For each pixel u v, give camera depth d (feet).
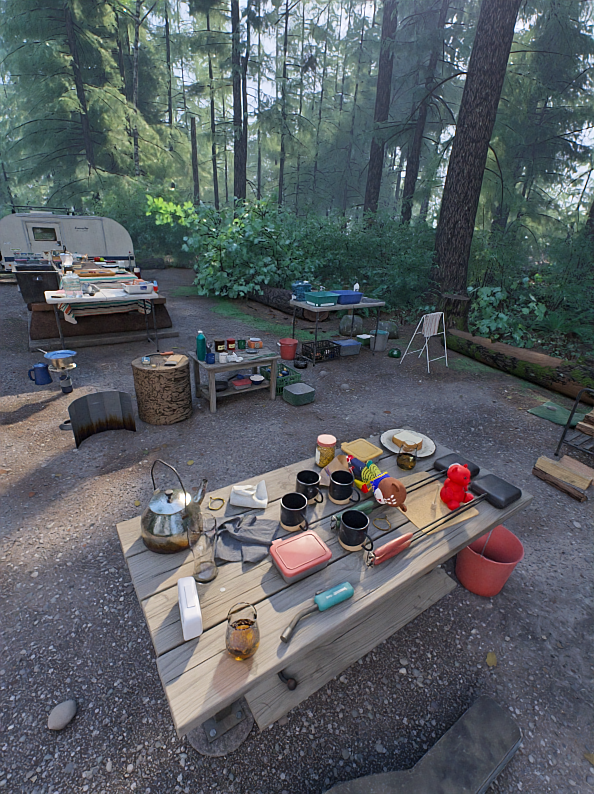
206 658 2.833
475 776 3.823
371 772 4.140
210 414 11.649
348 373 15.605
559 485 8.945
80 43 47.872
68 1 43.329
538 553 7.164
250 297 29.704
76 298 14.287
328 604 3.212
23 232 28.399
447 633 5.643
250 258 28.533
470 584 6.239
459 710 4.727
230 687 2.664
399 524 4.238
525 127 46.636
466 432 11.433
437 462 5.185
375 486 4.376
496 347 16.966
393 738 4.439
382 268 31.561
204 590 3.355
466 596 6.233
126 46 61.423
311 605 3.209
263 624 3.096
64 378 12.276
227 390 12.162
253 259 28.660
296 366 15.776
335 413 12.155
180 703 2.561
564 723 4.653
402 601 4.889
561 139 46.582
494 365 17.077
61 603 5.766
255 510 4.325
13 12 46.174
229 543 3.848
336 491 4.405
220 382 12.512
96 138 54.489
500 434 11.421
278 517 4.240
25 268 16.866
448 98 64.893
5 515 7.362
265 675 2.787
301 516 3.985
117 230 31.695
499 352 16.733
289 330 21.531
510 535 6.375
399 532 4.122
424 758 3.934
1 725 4.364
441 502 4.601
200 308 25.802
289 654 2.891
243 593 3.347
